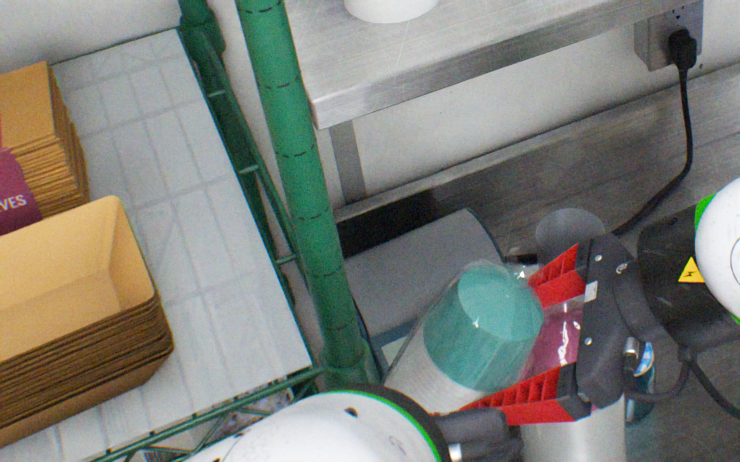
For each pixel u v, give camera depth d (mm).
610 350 860
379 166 1353
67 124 922
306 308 1428
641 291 870
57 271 792
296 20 948
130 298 761
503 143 1417
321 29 936
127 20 1118
